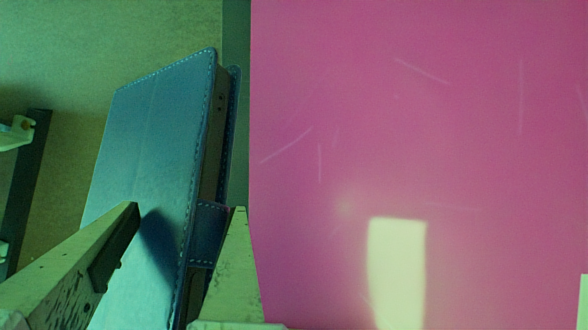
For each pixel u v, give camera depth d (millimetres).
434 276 360
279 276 384
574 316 343
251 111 375
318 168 369
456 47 341
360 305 373
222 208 130
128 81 1284
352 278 373
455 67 342
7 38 1343
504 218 346
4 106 1367
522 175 341
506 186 343
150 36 1258
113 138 166
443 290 360
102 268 109
